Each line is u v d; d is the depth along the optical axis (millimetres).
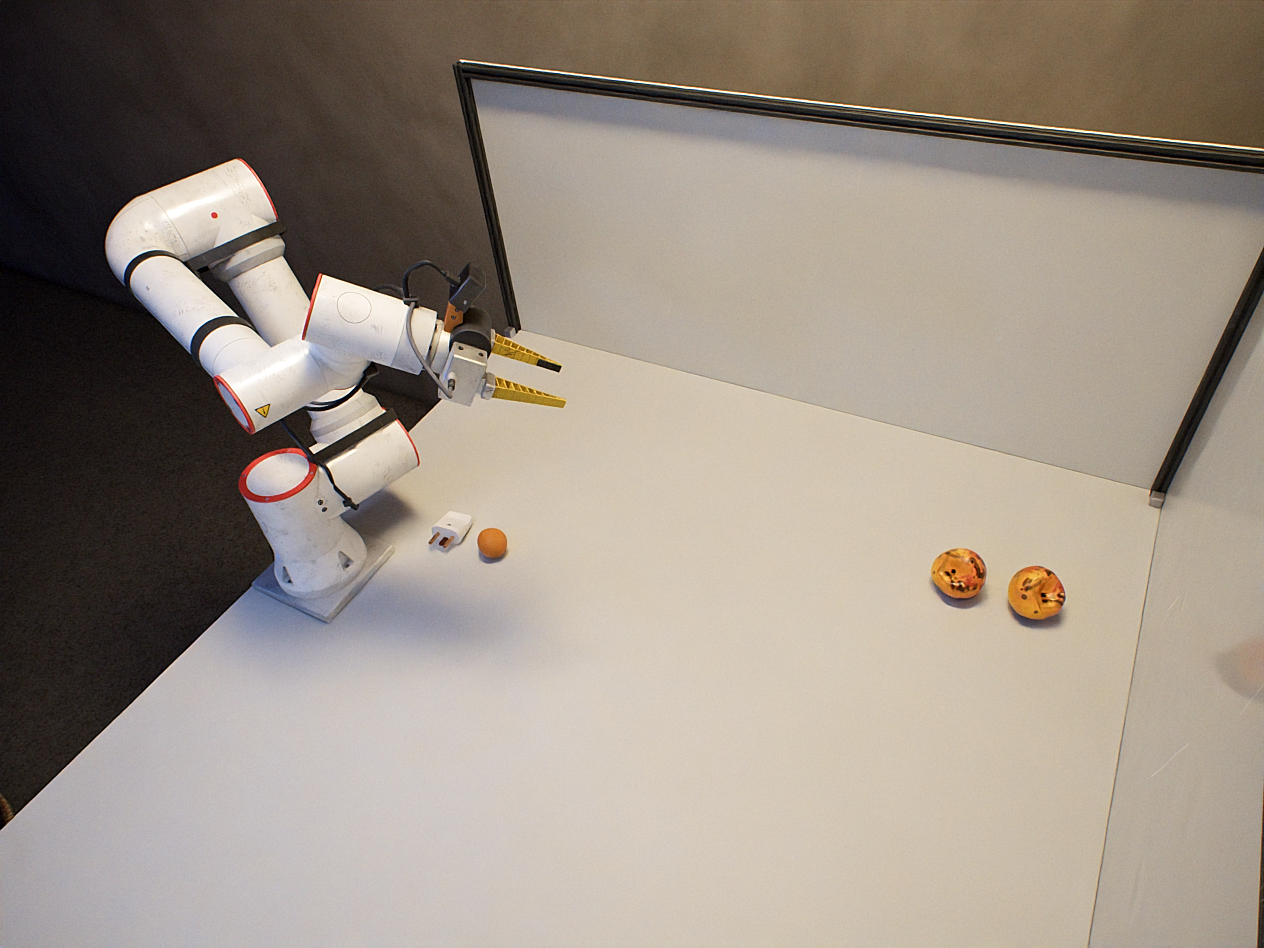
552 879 1114
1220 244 1200
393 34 2068
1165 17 1341
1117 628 1304
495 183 1746
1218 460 1130
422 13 1991
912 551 1438
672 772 1202
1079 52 1422
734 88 1741
